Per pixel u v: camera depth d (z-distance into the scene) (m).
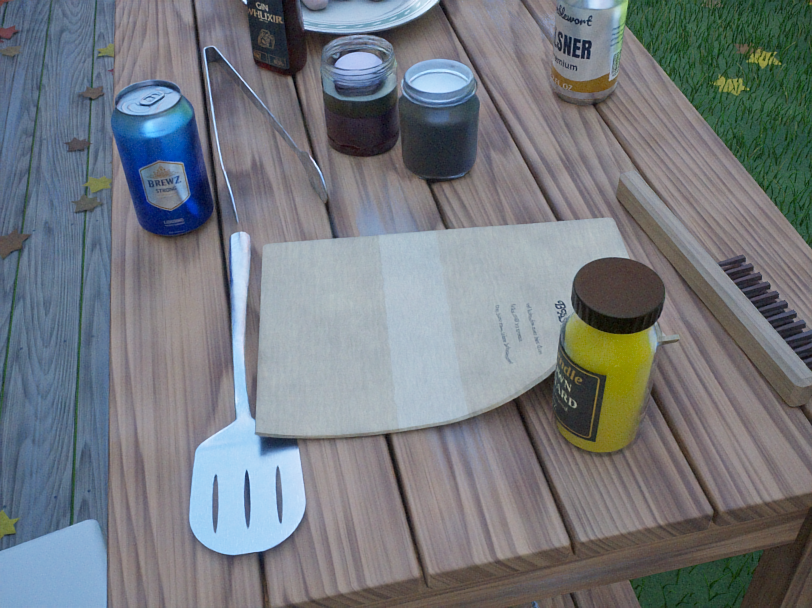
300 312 0.731
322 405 0.661
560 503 0.606
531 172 0.876
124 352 0.712
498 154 0.885
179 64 1.026
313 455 0.636
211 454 0.637
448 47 1.035
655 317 0.551
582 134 0.905
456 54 1.023
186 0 1.139
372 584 0.566
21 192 2.392
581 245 0.781
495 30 1.060
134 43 1.064
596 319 0.548
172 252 0.795
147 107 0.739
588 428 0.605
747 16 2.946
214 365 0.699
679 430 0.644
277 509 0.606
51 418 1.846
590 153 0.882
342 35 1.062
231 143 0.911
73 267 2.174
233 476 0.622
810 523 0.710
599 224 0.800
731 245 0.780
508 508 0.601
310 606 0.564
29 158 2.503
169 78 1.005
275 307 0.736
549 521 0.593
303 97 0.969
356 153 0.881
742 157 2.407
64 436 1.812
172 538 0.592
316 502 0.609
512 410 0.660
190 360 0.704
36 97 2.729
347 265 0.769
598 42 0.886
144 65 1.027
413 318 0.723
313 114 0.944
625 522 0.591
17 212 2.332
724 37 2.862
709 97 2.618
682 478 0.614
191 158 0.765
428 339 0.706
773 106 2.522
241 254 0.781
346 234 0.805
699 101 2.547
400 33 1.062
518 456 0.631
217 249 0.797
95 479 1.736
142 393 0.681
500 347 0.698
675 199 0.827
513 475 0.620
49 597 1.152
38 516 1.680
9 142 2.562
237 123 0.937
